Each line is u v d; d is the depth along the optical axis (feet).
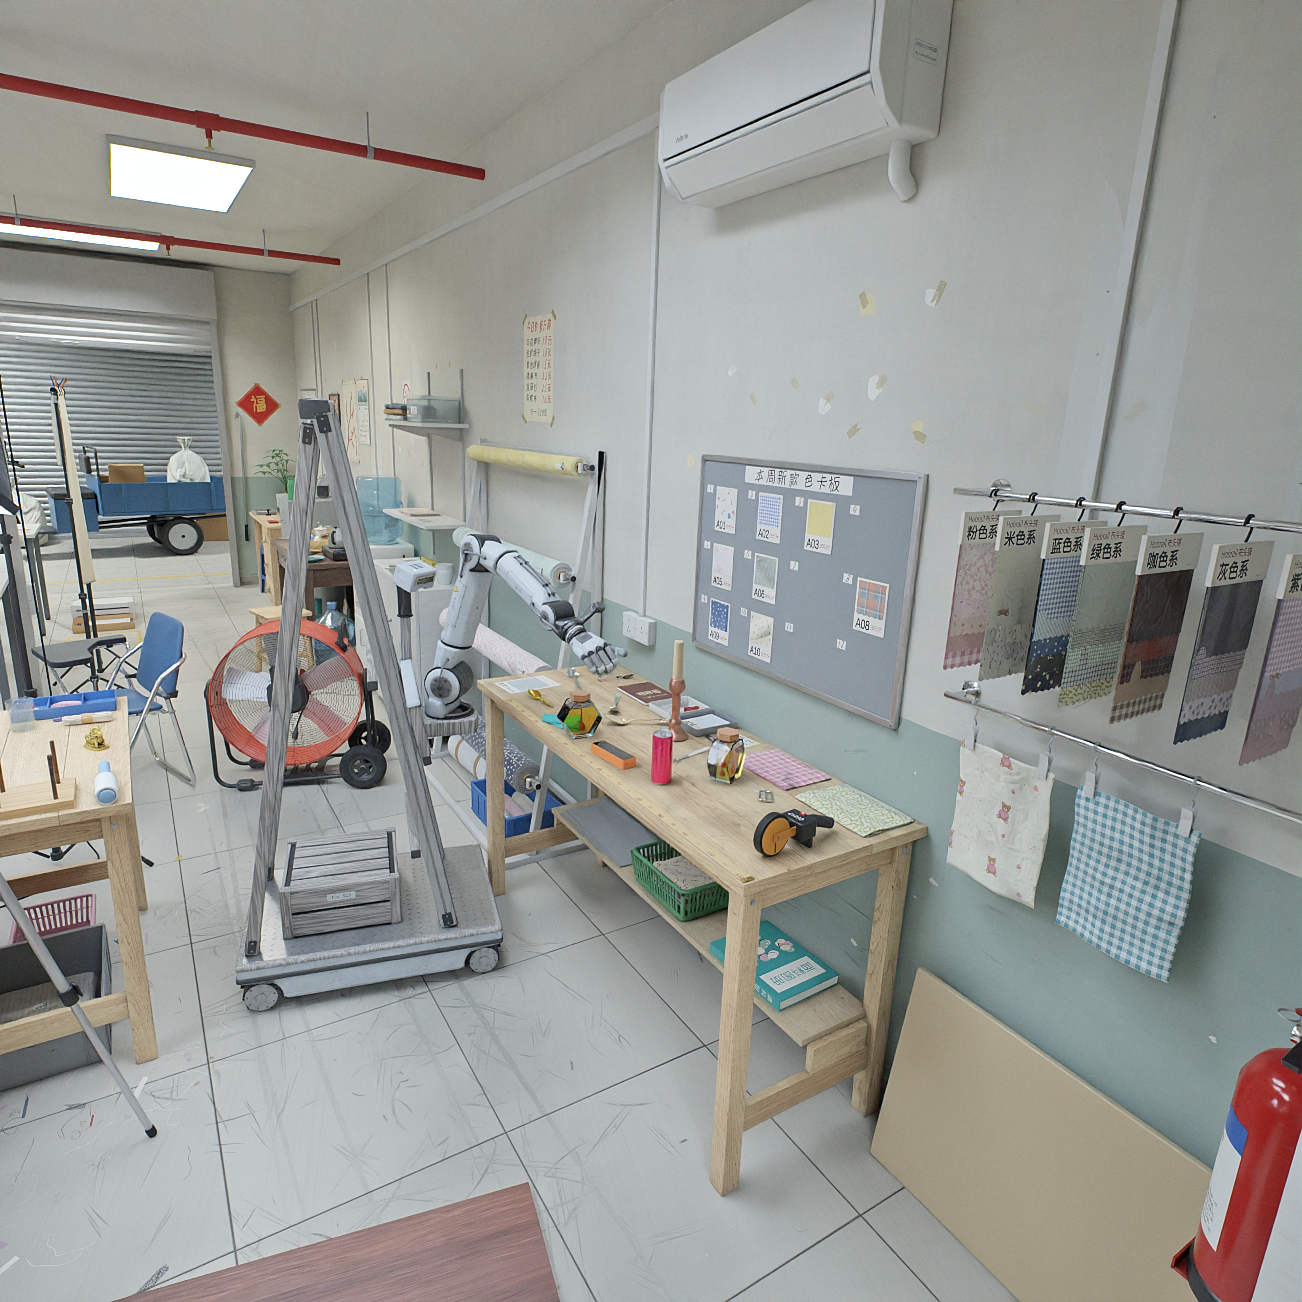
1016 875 5.514
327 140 11.055
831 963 7.526
